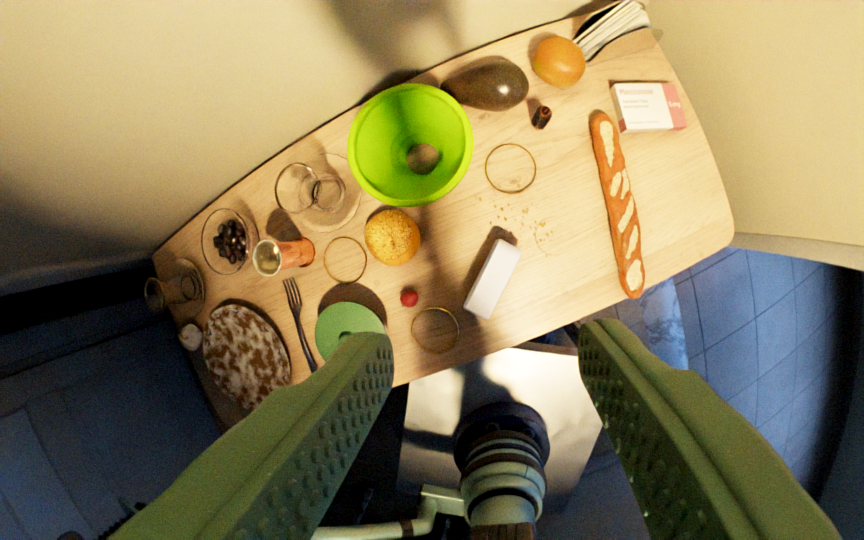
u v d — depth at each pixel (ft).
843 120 0.332
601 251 1.337
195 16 0.587
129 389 3.837
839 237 0.544
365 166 1.229
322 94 1.334
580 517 3.024
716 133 1.238
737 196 1.268
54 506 1.797
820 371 2.678
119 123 0.770
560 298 1.407
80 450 2.607
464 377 1.900
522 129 1.332
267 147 1.575
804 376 2.825
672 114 1.088
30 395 2.163
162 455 3.906
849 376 2.308
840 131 0.372
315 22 0.859
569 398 1.784
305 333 1.700
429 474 2.056
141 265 1.998
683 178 1.189
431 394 1.959
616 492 3.096
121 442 3.321
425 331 1.560
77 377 3.015
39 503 1.595
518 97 1.164
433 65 1.455
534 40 1.244
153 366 4.452
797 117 0.597
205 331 1.789
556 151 1.316
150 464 3.621
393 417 4.429
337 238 1.570
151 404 4.127
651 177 1.230
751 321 3.113
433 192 1.144
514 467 1.383
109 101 0.653
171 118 0.936
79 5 0.299
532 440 1.623
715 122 1.203
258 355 1.775
